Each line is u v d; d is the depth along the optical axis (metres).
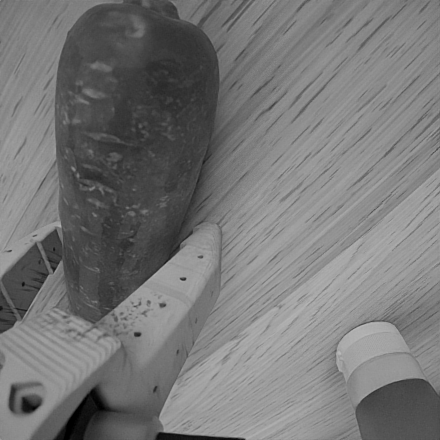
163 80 0.063
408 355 0.145
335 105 0.106
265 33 0.094
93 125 0.066
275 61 0.099
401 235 0.136
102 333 0.055
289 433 0.225
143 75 0.061
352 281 0.148
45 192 0.118
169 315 0.073
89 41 0.061
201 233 0.103
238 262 0.139
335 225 0.131
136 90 0.062
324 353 0.175
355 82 0.103
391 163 0.118
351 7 0.091
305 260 0.140
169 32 0.062
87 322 0.057
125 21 0.060
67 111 0.067
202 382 0.184
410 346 0.178
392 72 0.101
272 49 0.097
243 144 0.113
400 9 0.091
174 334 0.072
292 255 0.138
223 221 0.128
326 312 0.158
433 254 0.142
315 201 0.125
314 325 0.162
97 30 0.061
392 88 0.104
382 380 0.136
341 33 0.095
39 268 0.105
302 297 0.151
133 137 0.067
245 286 0.146
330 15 0.092
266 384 0.188
